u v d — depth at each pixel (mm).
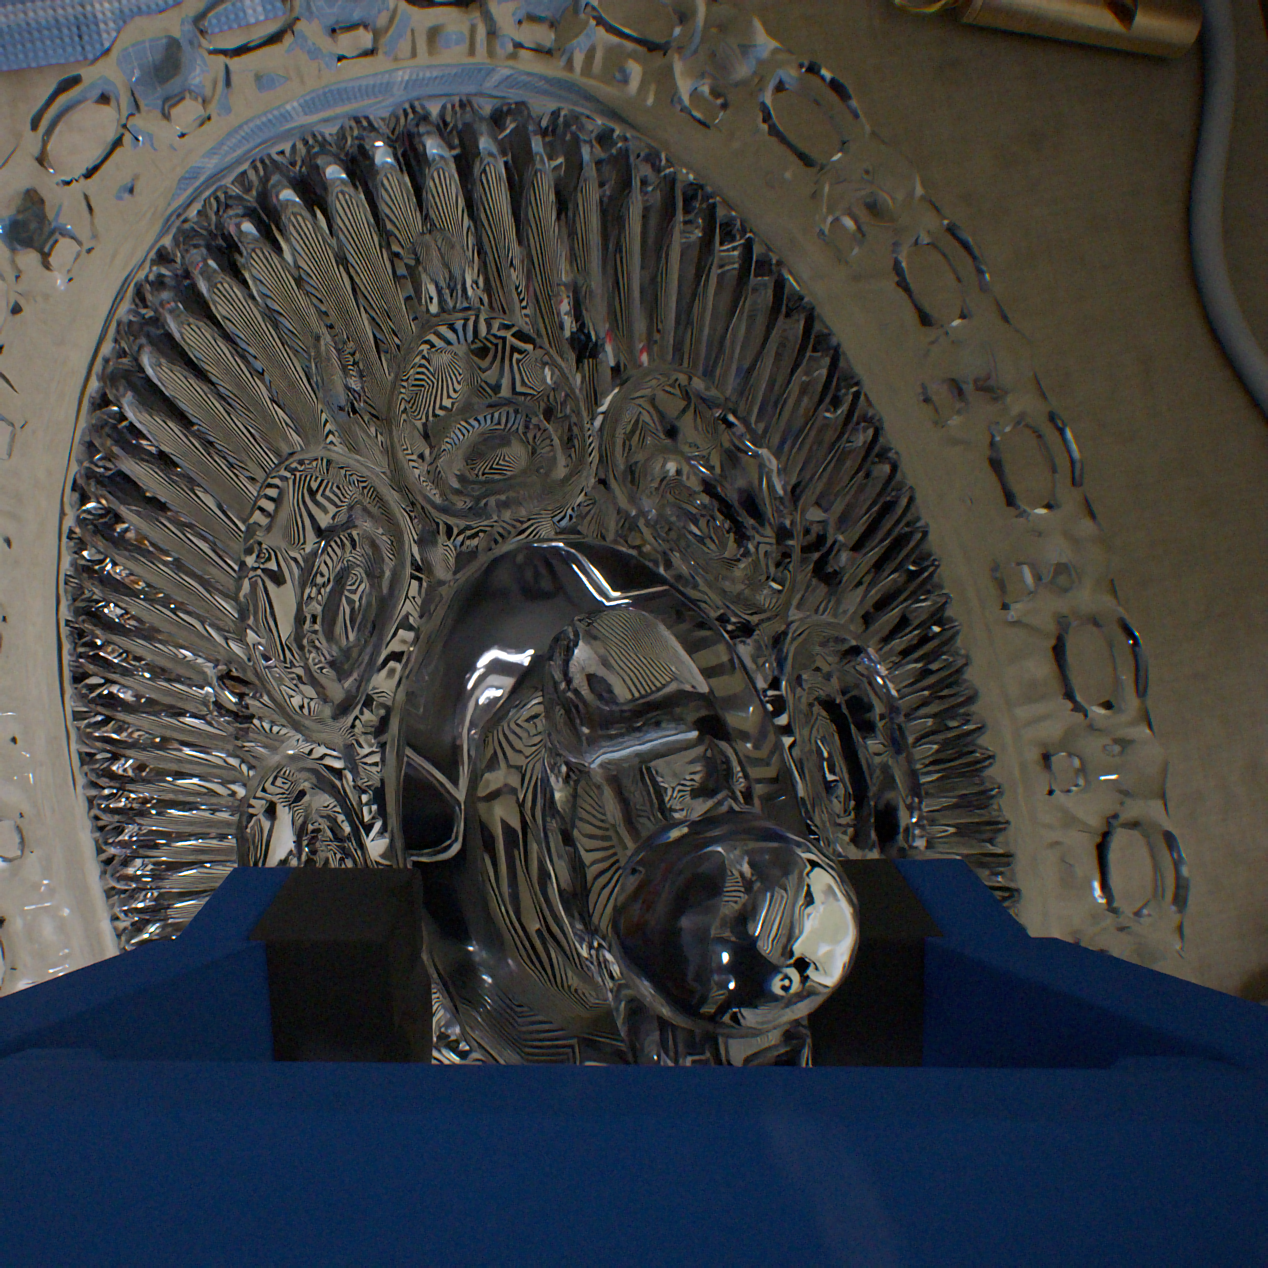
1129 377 249
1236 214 251
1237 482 249
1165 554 248
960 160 249
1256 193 251
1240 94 251
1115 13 249
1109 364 248
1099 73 250
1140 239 250
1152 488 248
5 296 240
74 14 240
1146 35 243
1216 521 248
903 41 249
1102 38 244
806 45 248
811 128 248
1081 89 250
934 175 248
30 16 238
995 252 248
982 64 249
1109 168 250
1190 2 242
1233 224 250
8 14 238
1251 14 252
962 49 249
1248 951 246
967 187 248
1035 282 248
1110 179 250
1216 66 247
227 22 242
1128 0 244
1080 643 246
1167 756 246
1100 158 250
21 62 238
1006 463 247
